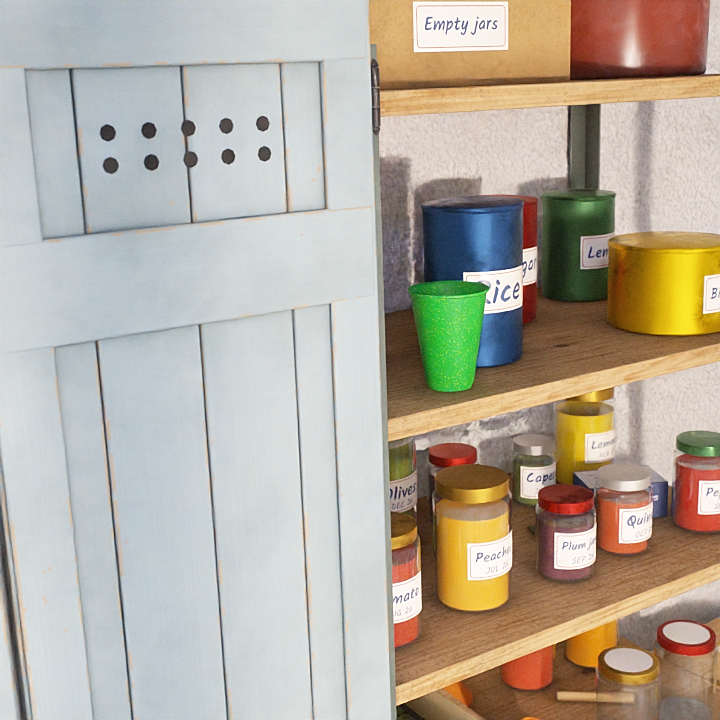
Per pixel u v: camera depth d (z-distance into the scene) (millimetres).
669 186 1819
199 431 858
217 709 917
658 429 1922
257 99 831
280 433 899
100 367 806
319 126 864
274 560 919
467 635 1232
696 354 1287
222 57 803
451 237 1204
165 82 790
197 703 905
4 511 787
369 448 943
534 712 1589
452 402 1112
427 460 1653
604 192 1551
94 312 788
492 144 1603
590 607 1286
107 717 862
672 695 1619
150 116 789
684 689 1633
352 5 853
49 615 814
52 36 736
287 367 890
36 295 763
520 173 1642
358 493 946
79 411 802
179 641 884
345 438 927
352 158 879
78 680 837
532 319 1448
